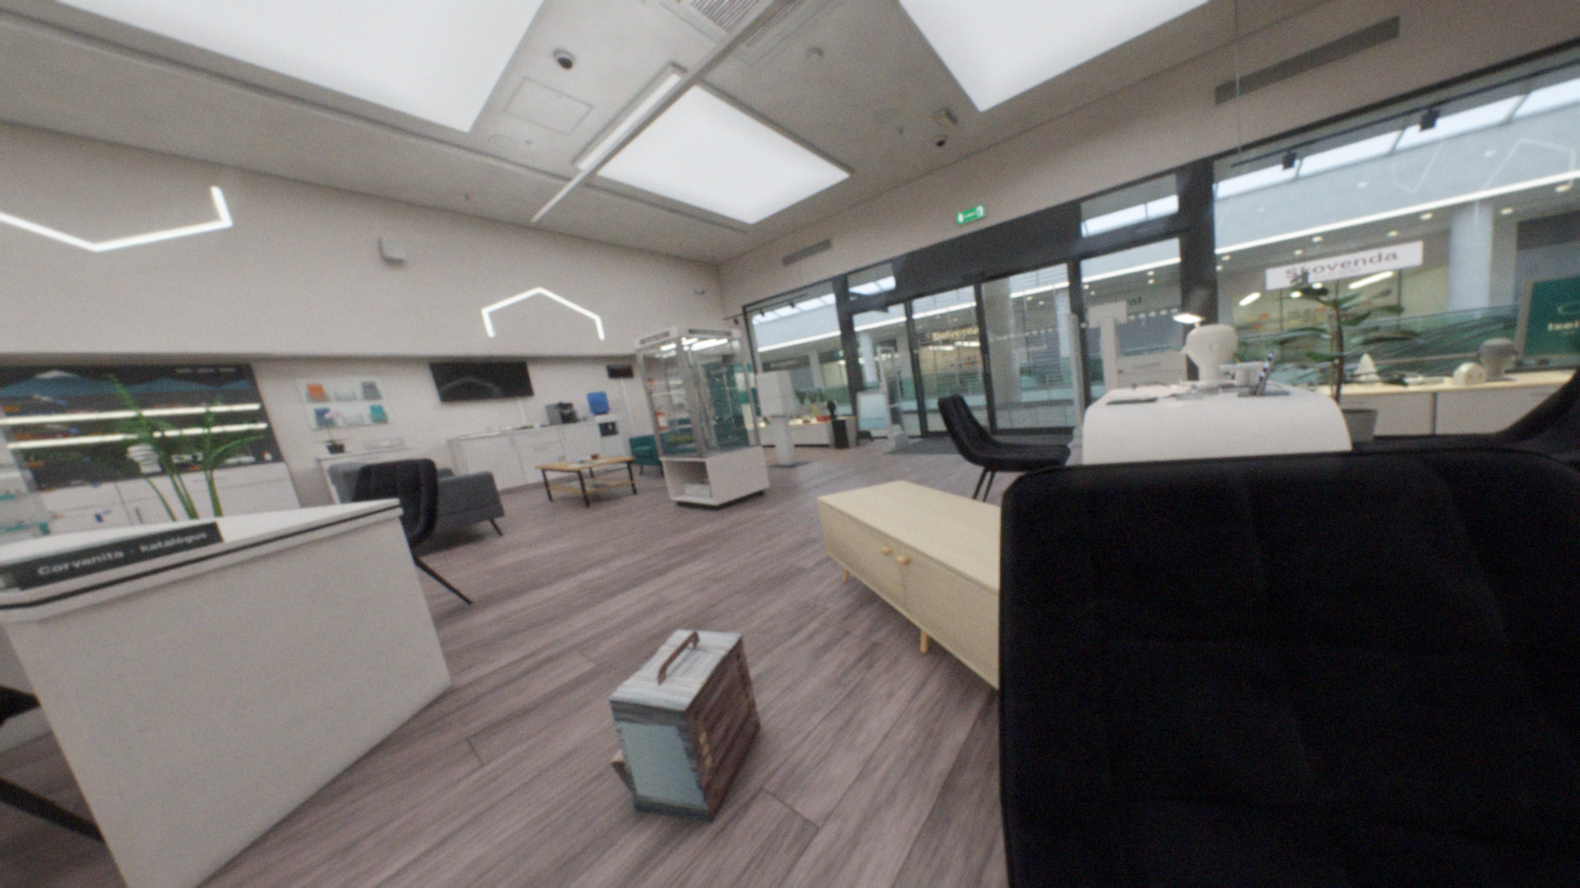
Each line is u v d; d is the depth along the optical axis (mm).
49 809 854
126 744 751
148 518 3258
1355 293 2440
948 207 5127
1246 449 1251
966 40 3135
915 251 5452
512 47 2773
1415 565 327
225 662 883
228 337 3633
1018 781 352
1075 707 364
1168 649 370
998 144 4677
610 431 6262
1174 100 3794
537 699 1234
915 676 1154
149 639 794
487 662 1460
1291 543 353
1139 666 370
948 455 4376
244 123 3216
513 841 820
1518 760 298
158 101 2937
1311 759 338
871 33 3034
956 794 815
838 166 4694
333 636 1070
